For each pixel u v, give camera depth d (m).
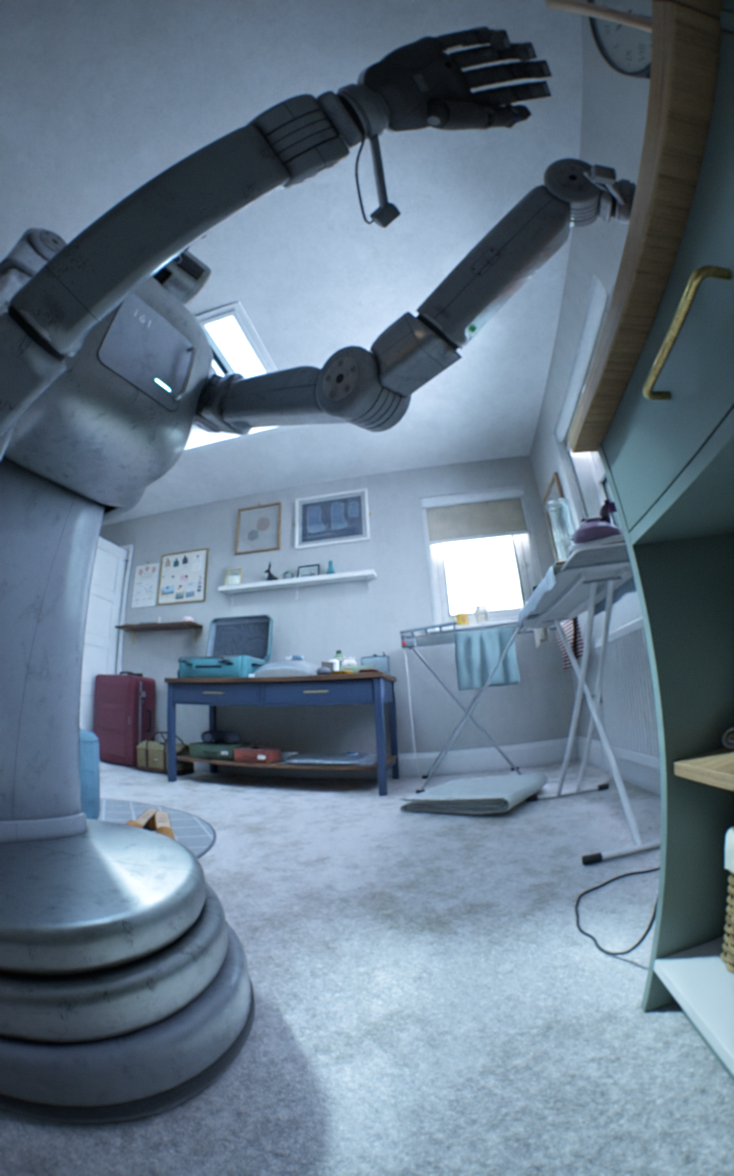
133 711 2.904
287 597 3.293
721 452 0.275
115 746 2.834
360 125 0.243
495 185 1.215
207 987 0.327
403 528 3.268
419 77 0.210
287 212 1.349
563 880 0.801
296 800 2.056
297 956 0.581
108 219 0.211
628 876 0.717
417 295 1.818
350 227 1.444
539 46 0.577
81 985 0.211
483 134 0.994
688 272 0.237
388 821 1.598
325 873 1.038
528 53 0.166
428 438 3.018
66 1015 0.173
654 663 0.444
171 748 2.454
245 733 3.009
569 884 0.770
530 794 1.604
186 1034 0.237
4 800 0.428
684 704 0.414
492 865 0.996
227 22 0.507
